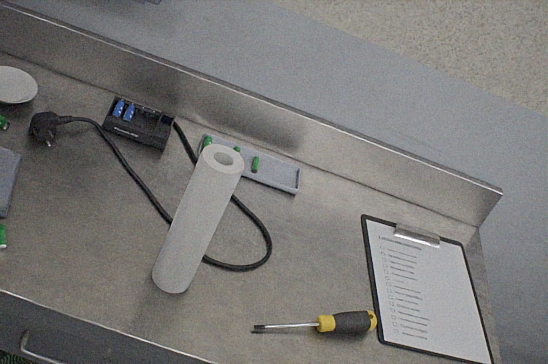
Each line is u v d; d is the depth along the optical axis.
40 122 1.352
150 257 1.265
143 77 1.528
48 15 1.490
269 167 1.556
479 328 1.427
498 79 1.493
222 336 1.198
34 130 1.353
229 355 1.176
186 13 1.467
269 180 1.508
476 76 1.493
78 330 1.138
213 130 1.583
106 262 1.221
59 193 1.293
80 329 1.136
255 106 1.547
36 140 1.367
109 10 1.475
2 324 1.192
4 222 1.201
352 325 1.283
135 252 1.260
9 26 1.483
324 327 1.266
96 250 1.232
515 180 1.627
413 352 1.324
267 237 1.397
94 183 1.342
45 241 1.205
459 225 1.659
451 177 1.607
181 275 1.200
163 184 1.407
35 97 1.453
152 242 1.291
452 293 1.474
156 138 1.457
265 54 1.505
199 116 1.571
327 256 1.428
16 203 1.240
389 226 1.556
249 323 1.239
